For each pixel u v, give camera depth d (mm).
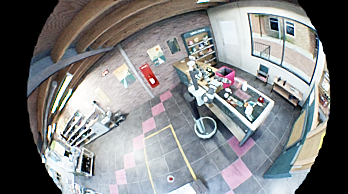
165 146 2152
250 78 2658
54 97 654
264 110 952
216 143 1756
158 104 3552
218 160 1460
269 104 958
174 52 3347
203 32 3024
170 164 1742
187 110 2800
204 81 1984
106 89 3009
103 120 3053
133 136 2762
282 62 1330
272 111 1538
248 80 2639
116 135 3078
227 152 1503
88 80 2465
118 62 2744
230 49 3168
